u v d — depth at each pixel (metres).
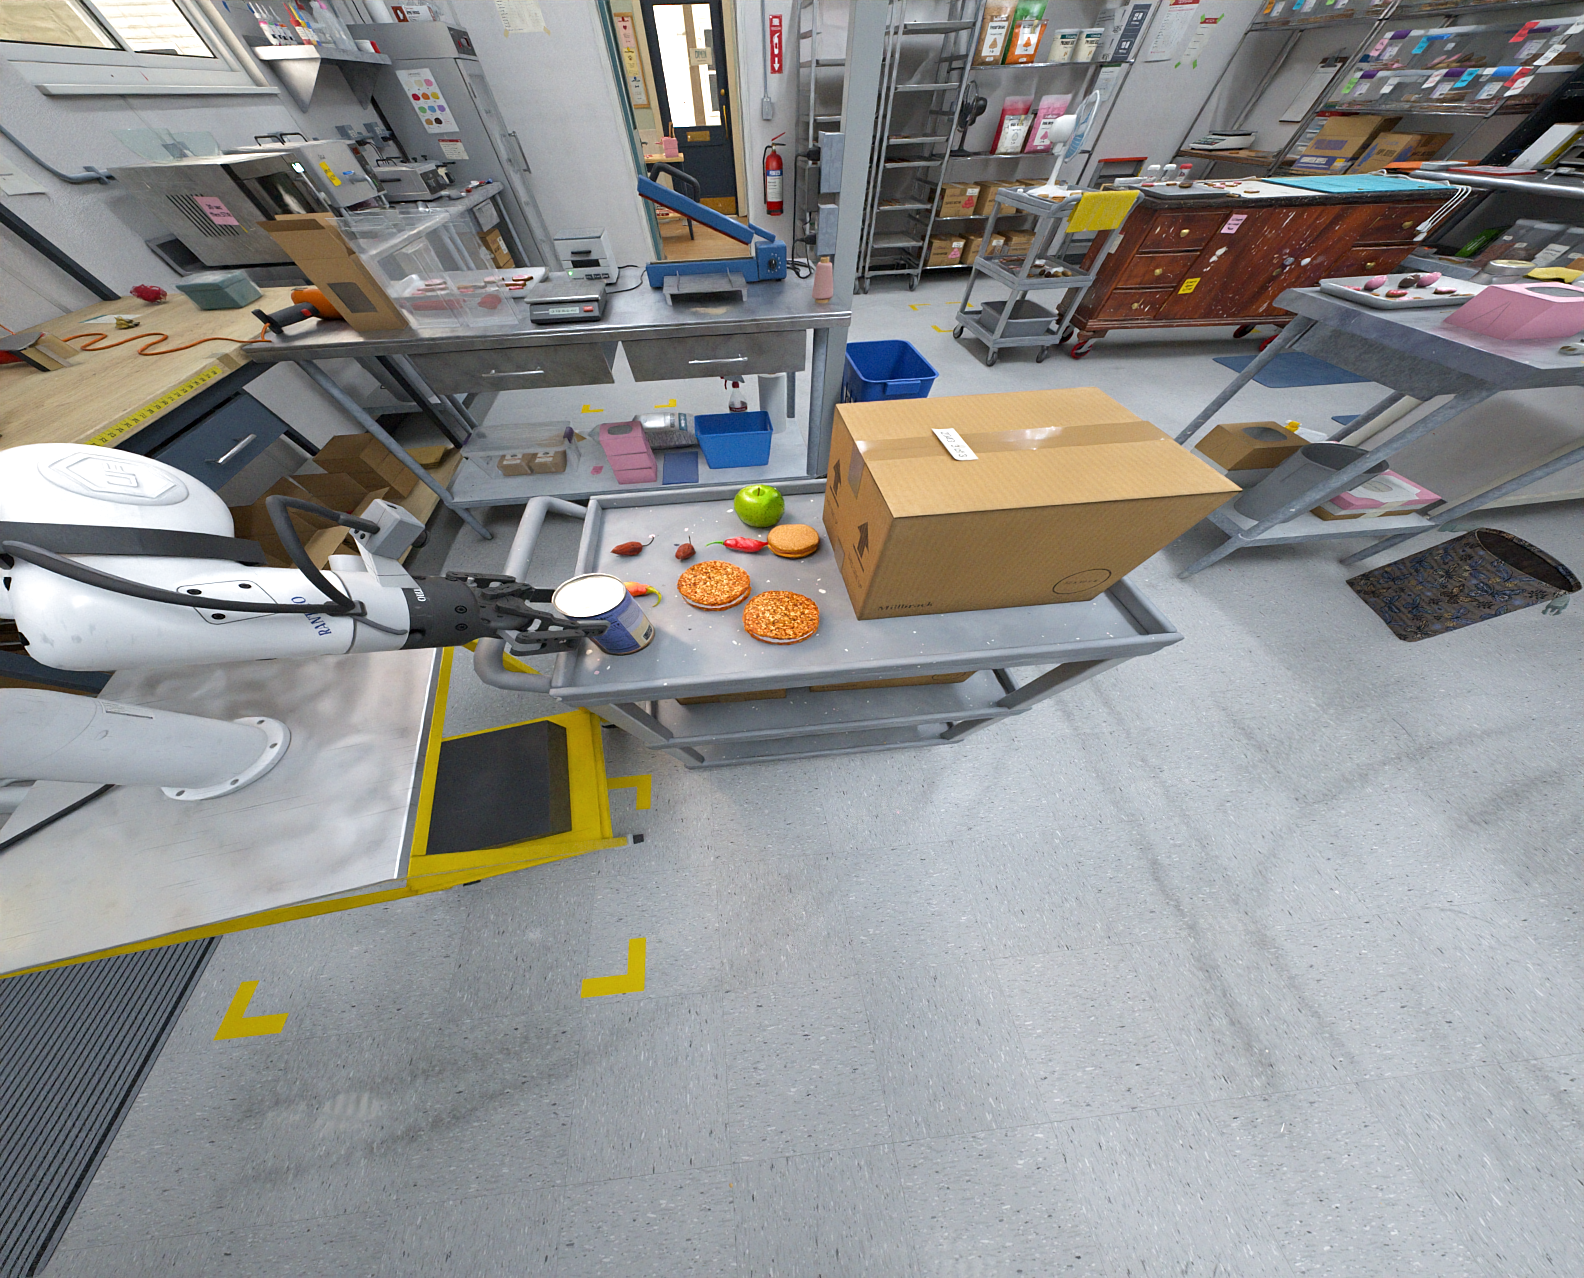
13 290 1.226
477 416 2.630
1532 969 0.911
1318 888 1.011
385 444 1.406
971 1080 0.831
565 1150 0.789
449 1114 0.821
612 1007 0.911
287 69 2.135
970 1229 0.724
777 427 1.897
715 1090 0.832
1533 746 1.206
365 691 0.556
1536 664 1.368
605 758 1.254
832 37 2.971
